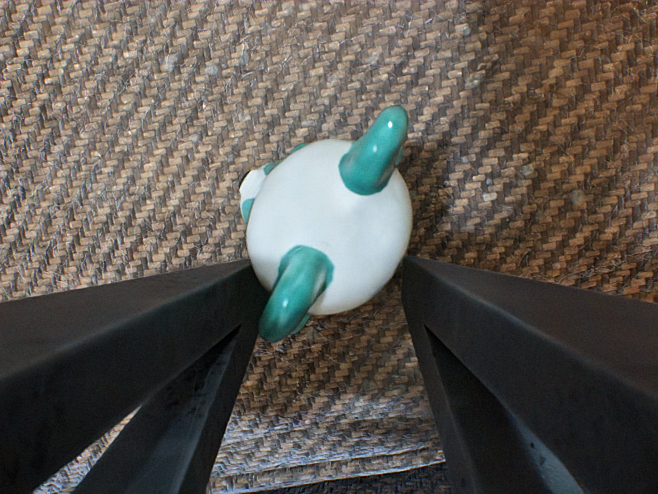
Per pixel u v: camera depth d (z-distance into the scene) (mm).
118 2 133
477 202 131
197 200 138
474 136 128
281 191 74
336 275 73
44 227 142
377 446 152
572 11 119
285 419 149
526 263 133
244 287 84
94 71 136
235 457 155
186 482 64
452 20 124
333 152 75
